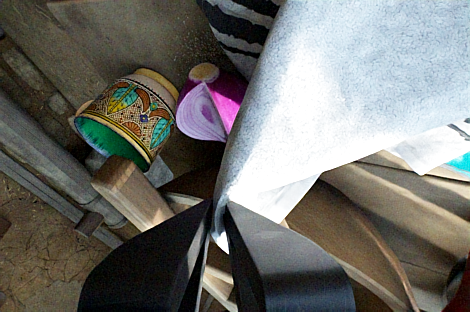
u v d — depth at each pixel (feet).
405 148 0.732
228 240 0.419
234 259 0.381
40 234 7.089
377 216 1.162
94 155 6.486
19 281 6.879
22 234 6.753
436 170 0.847
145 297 0.216
